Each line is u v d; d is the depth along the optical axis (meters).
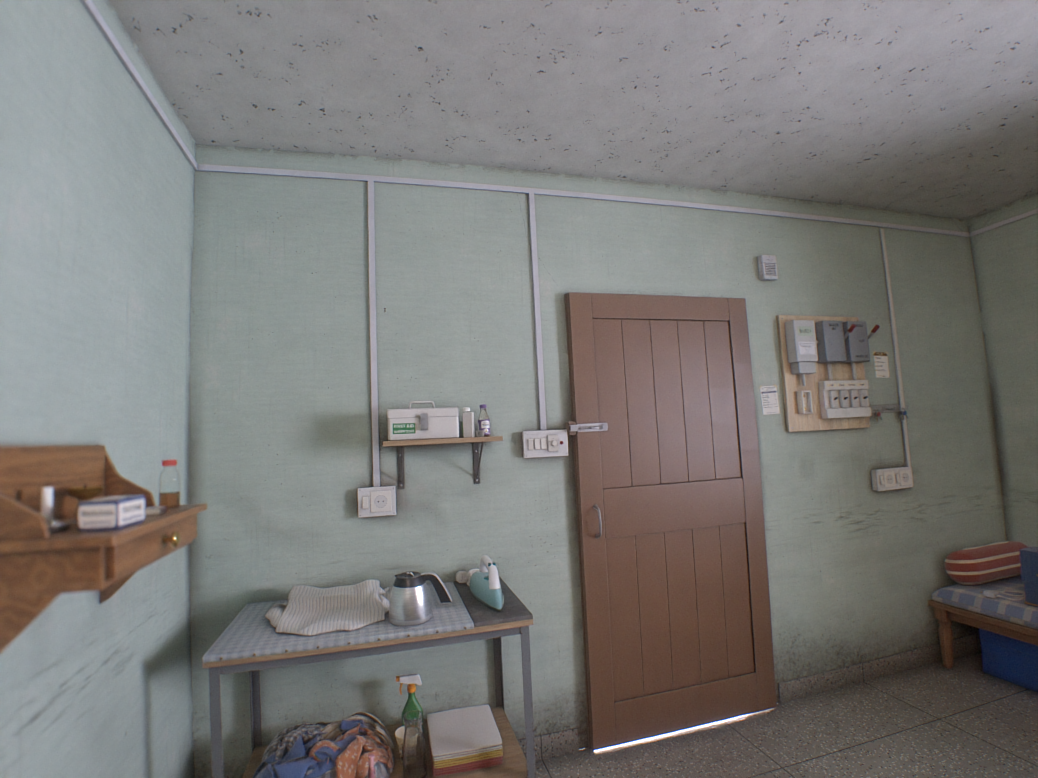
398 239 2.159
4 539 0.841
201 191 1.976
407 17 1.440
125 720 1.324
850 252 2.802
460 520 2.110
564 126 2.014
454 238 2.223
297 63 1.595
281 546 1.929
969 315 3.008
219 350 1.940
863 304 2.790
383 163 2.173
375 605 1.708
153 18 1.374
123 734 1.308
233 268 1.980
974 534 2.849
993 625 2.396
